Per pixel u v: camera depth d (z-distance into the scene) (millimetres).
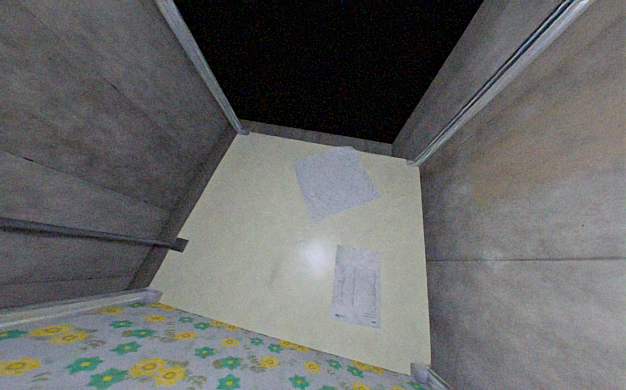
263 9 1110
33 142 769
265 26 1195
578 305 370
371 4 982
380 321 619
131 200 1225
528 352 439
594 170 387
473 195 723
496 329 528
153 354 381
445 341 711
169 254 721
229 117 922
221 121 1992
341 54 1255
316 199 842
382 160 956
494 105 700
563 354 376
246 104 1911
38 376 266
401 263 711
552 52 517
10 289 774
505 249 552
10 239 753
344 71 1361
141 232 1336
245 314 627
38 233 832
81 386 270
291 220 794
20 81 705
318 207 823
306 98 1671
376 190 867
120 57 1013
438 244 880
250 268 699
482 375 538
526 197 521
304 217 801
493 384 502
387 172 919
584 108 423
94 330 405
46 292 891
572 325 372
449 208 852
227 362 417
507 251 545
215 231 768
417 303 645
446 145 974
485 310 575
